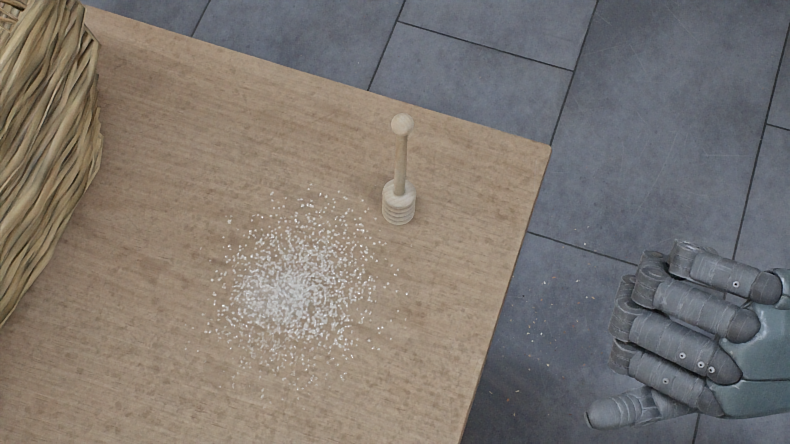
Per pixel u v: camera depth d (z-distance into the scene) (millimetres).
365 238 673
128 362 635
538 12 1802
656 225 1635
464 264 666
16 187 571
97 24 738
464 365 638
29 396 626
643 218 1640
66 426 619
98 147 690
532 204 687
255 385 630
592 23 1794
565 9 1806
